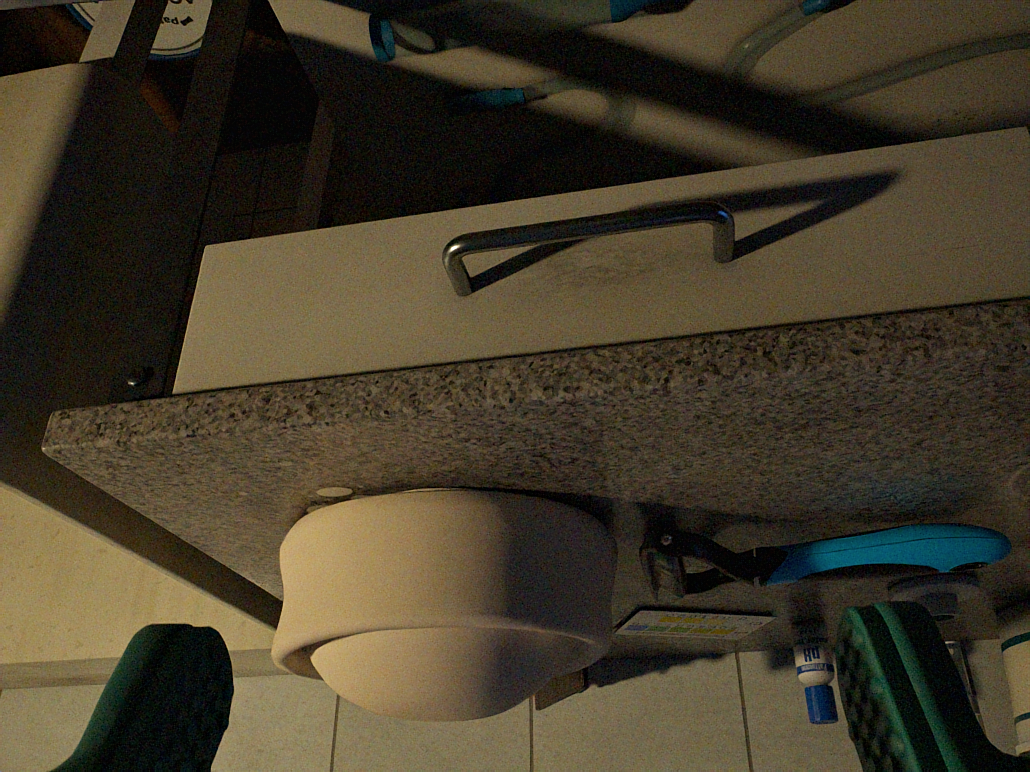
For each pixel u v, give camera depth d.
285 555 0.489
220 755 0.868
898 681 0.110
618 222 0.390
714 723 0.790
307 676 0.516
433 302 0.438
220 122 0.544
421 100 0.782
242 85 1.281
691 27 0.717
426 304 0.438
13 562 0.878
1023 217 0.393
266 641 0.787
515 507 0.455
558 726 0.816
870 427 0.403
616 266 0.426
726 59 0.745
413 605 0.427
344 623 0.432
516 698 0.472
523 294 0.429
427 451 0.422
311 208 0.992
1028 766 0.098
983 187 0.405
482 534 0.443
